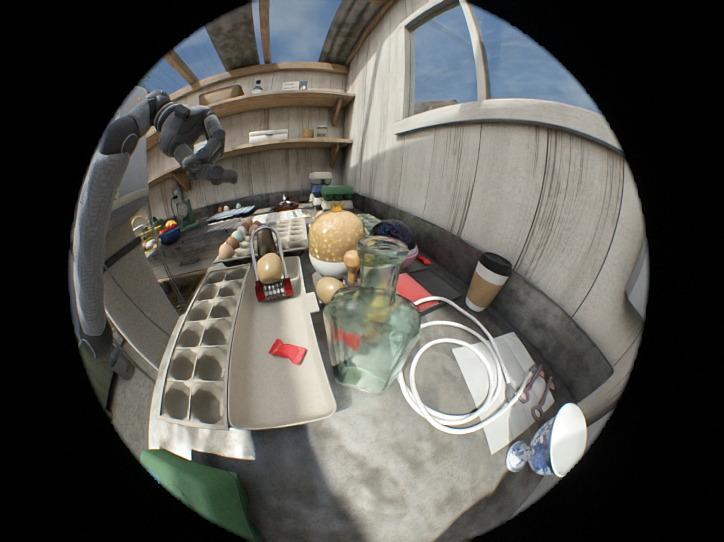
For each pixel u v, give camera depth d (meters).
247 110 0.615
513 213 0.209
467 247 0.318
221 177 0.169
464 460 0.071
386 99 0.442
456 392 0.144
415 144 0.404
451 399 0.137
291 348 0.181
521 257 0.211
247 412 0.106
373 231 0.345
